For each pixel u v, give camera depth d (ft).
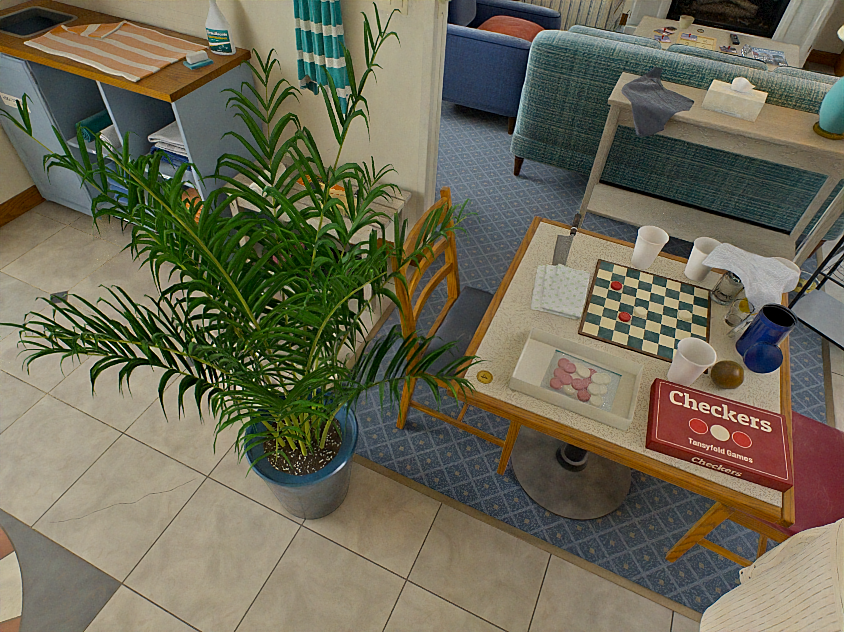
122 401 7.021
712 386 4.508
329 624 5.373
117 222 9.497
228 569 5.682
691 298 5.195
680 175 9.490
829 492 4.835
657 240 5.418
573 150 10.063
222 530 5.954
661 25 13.161
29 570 5.596
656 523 6.211
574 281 5.273
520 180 10.934
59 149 8.418
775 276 4.923
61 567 5.628
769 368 4.545
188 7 7.589
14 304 8.087
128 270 8.686
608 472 6.523
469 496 6.339
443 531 6.047
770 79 7.975
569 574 5.790
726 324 5.003
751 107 7.456
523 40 10.804
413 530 6.041
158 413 6.922
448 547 5.930
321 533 5.976
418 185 7.914
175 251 4.255
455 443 6.806
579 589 5.692
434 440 6.823
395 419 7.008
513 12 12.257
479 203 10.335
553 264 5.472
